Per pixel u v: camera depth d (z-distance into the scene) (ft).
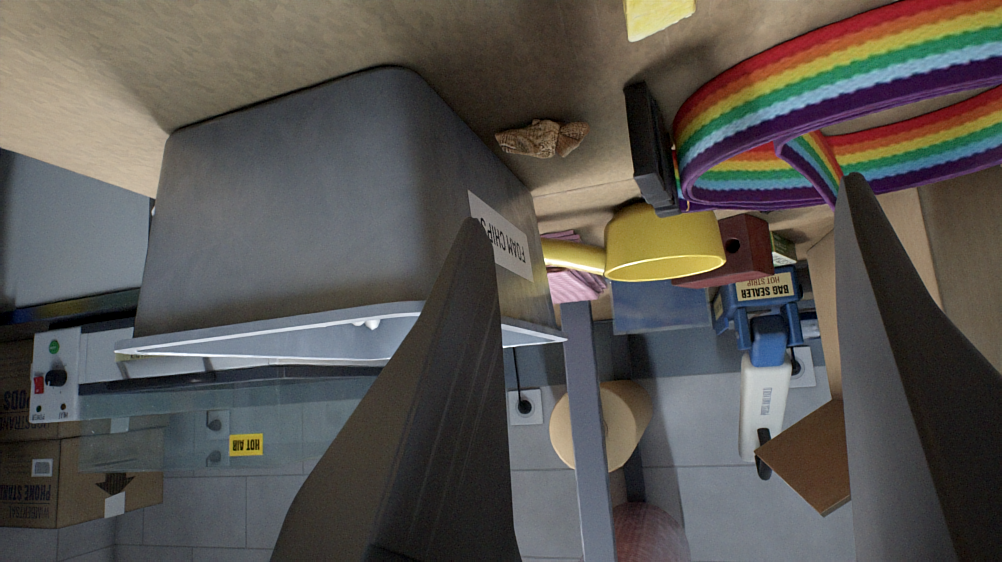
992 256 1.141
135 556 5.490
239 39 0.647
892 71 0.659
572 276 1.651
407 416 0.322
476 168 0.868
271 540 4.999
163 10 0.591
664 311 2.000
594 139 0.991
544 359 4.392
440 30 0.658
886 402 0.265
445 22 0.644
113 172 0.979
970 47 0.631
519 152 0.912
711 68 0.786
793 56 0.723
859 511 0.341
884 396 0.267
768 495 3.761
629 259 1.307
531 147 0.881
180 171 0.800
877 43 0.670
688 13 0.561
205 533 5.249
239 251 0.723
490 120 0.891
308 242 0.683
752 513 3.778
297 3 0.595
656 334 4.137
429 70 0.739
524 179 1.161
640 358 4.152
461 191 0.780
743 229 1.531
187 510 5.355
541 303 1.083
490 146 0.988
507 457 0.449
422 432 0.330
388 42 0.673
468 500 0.385
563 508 4.193
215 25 0.620
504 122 0.902
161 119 0.812
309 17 0.619
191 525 5.315
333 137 0.704
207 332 0.688
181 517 5.368
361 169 0.676
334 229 0.672
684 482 3.943
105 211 3.479
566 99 0.842
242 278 0.711
